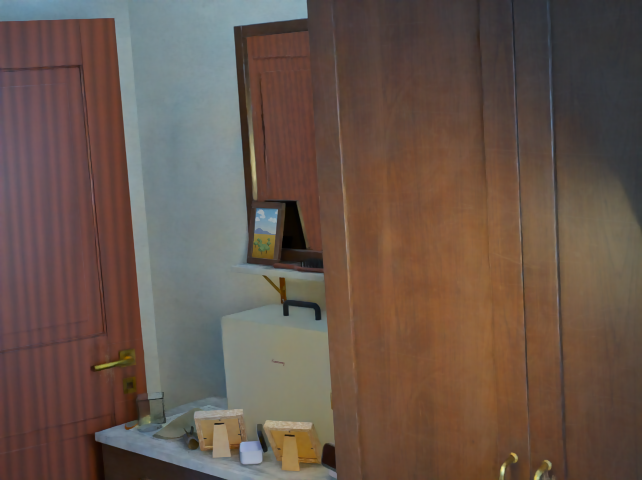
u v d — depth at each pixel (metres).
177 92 3.616
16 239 3.299
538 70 2.004
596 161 1.960
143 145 3.774
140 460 3.235
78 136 3.372
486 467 2.221
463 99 2.132
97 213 3.412
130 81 3.748
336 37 2.326
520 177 2.061
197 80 3.543
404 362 2.327
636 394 1.972
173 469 3.134
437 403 2.283
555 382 2.073
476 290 2.176
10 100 3.255
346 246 2.381
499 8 2.040
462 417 2.244
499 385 2.161
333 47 2.325
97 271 3.439
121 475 3.311
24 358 3.337
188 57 3.556
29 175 3.302
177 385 3.835
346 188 2.368
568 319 2.045
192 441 3.201
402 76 2.224
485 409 2.202
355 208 2.359
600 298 1.994
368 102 2.293
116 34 3.699
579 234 2.004
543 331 2.075
